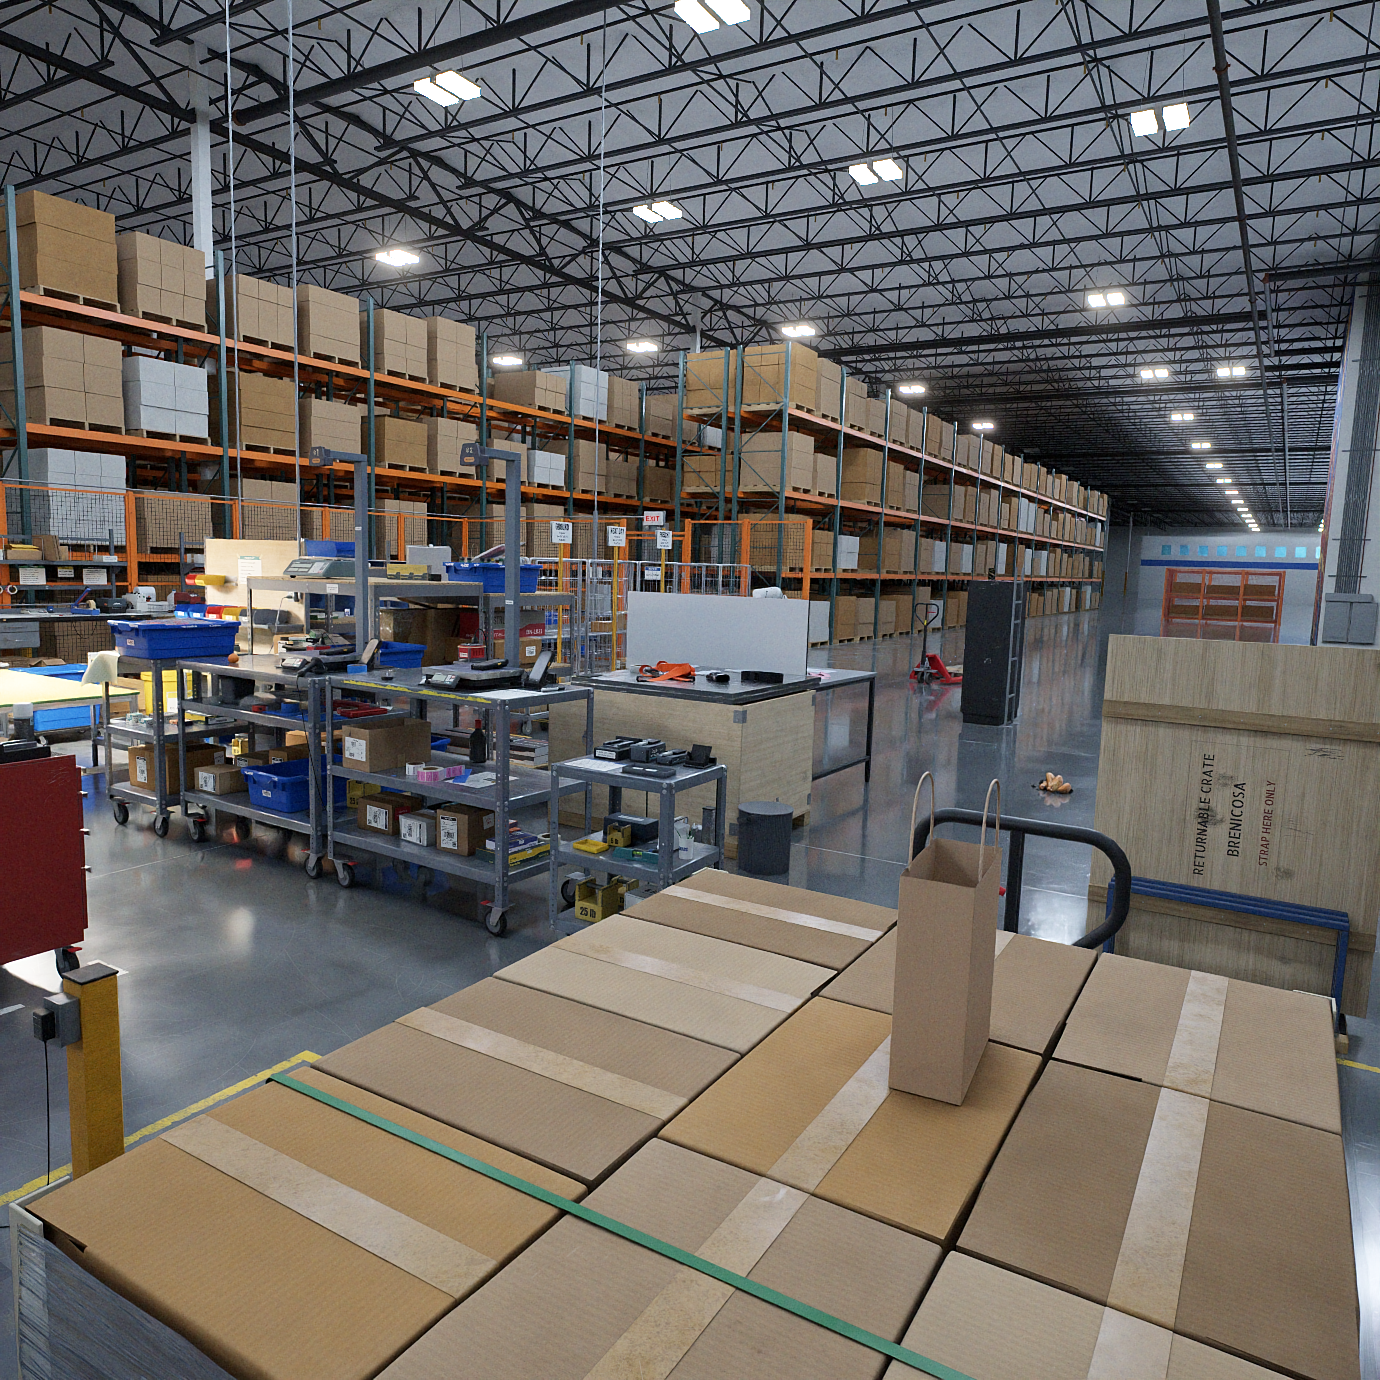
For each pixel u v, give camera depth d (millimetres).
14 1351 1992
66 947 3878
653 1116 1034
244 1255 812
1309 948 3878
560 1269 808
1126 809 4165
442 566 7296
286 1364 704
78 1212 861
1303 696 3791
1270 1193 936
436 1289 780
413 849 4772
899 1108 1065
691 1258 822
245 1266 799
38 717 8417
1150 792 4109
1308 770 3811
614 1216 876
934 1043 1076
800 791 6491
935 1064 1078
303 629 7380
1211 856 4019
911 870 1125
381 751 4900
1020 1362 726
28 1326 867
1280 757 3854
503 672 4639
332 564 6169
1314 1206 918
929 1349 735
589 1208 886
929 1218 886
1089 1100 1094
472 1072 1112
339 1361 708
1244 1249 857
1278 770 3862
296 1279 787
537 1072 1115
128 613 12146
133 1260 802
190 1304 757
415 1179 918
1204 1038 1248
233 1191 893
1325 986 3865
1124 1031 1262
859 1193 917
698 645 7296
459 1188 907
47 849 3764
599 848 4117
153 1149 951
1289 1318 779
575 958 1440
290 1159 941
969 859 1217
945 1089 1076
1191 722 3983
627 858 4041
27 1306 864
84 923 3912
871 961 1463
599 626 10780
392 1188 904
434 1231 847
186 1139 968
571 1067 1129
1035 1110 1069
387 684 4720
